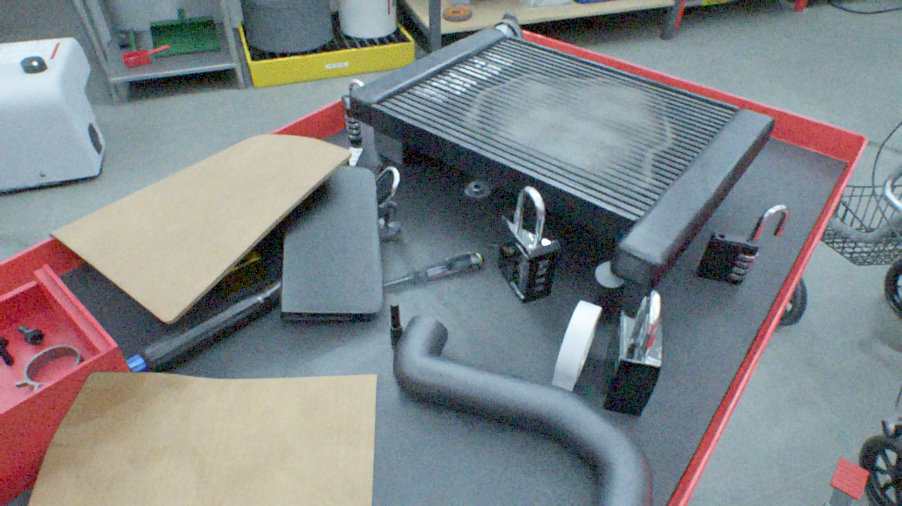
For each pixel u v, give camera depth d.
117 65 2.414
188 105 2.415
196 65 2.432
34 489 0.369
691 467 0.405
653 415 0.433
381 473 0.394
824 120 2.454
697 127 0.579
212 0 2.737
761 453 1.293
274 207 0.484
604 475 0.370
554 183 0.491
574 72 0.667
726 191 0.510
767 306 0.520
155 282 0.451
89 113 2.018
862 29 3.262
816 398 1.406
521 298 0.509
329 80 2.619
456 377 0.413
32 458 0.369
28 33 2.933
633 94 0.624
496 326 0.495
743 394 1.409
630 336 0.408
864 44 3.097
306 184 0.497
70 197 1.928
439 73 0.654
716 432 0.385
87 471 0.383
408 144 0.580
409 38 2.707
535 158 0.528
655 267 0.421
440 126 0.566
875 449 1.200
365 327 0.490
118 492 0.378
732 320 0.506
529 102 0.608
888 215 1.965
